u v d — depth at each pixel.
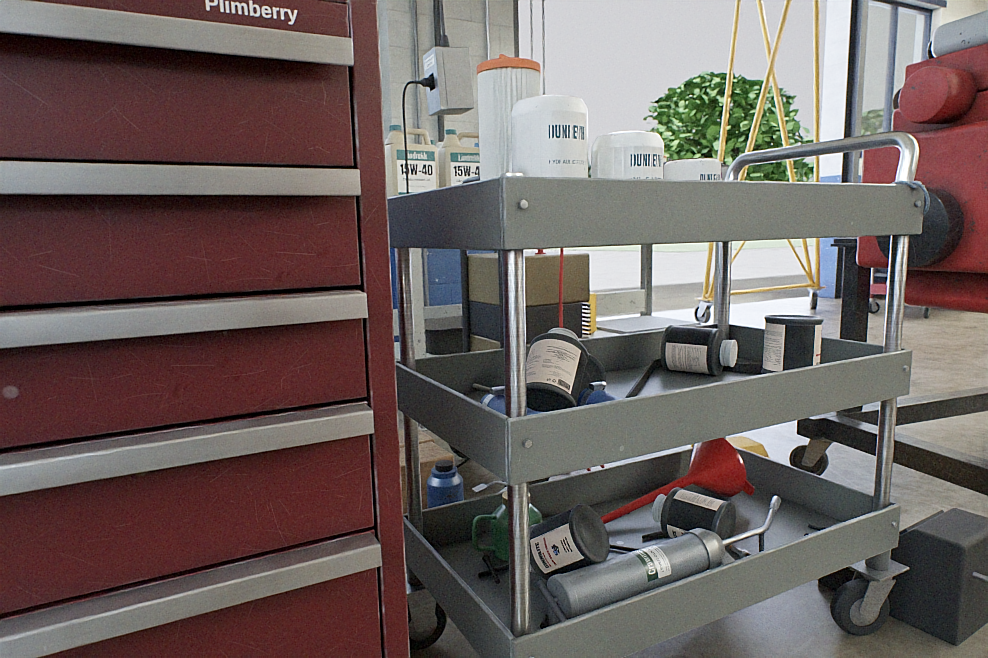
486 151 0.862
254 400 0.583
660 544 1.004
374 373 0.632
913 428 2.297
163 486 0.557
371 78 0.596
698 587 0.897
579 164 0.766
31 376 0.503
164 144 0.525
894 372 1.050
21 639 0.496
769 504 1.286
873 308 5.229
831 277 6.436
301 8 0.560
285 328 0.588
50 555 0.524
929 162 1.469
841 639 1.138
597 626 0.818
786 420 0.940
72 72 0.491
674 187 0.788
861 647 1.115
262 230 0.568
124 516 0.545
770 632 1.163
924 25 6.761
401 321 1.044
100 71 0.499
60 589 0.530
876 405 1.897
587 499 1.297
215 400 0.568
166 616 0.543
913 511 1.636
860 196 0.955
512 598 0.776
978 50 1.409
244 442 0.554
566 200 0.718
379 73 0.599
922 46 6.797
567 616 0.897
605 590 0.918
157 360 0.542
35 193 0.466
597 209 0.739
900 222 1.008
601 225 0.745
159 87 0.519
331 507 0.629
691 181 0.800
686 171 0.867
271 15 0.550
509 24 4.162
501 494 1.200
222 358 0.566
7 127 0.477
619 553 1.106
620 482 1.332
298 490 0.612
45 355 0.505
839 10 6.109
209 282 0.554
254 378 0.581
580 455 0.772
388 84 3.884
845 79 6.120
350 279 0.610
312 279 0.593
